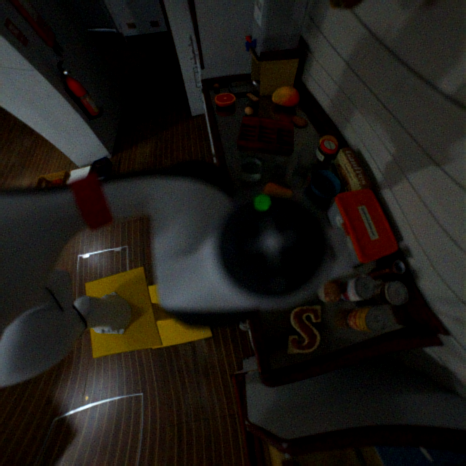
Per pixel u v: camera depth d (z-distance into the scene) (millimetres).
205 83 990
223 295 132
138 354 1304
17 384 1262
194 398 1177
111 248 1640
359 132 641
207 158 1947
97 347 669
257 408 550
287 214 118
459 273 416
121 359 1286
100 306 558
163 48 3195
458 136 381
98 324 542
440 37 405
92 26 3485
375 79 519
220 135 855
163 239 180
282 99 858
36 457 1130
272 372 511
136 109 2409
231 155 806
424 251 474
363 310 491
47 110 1418
